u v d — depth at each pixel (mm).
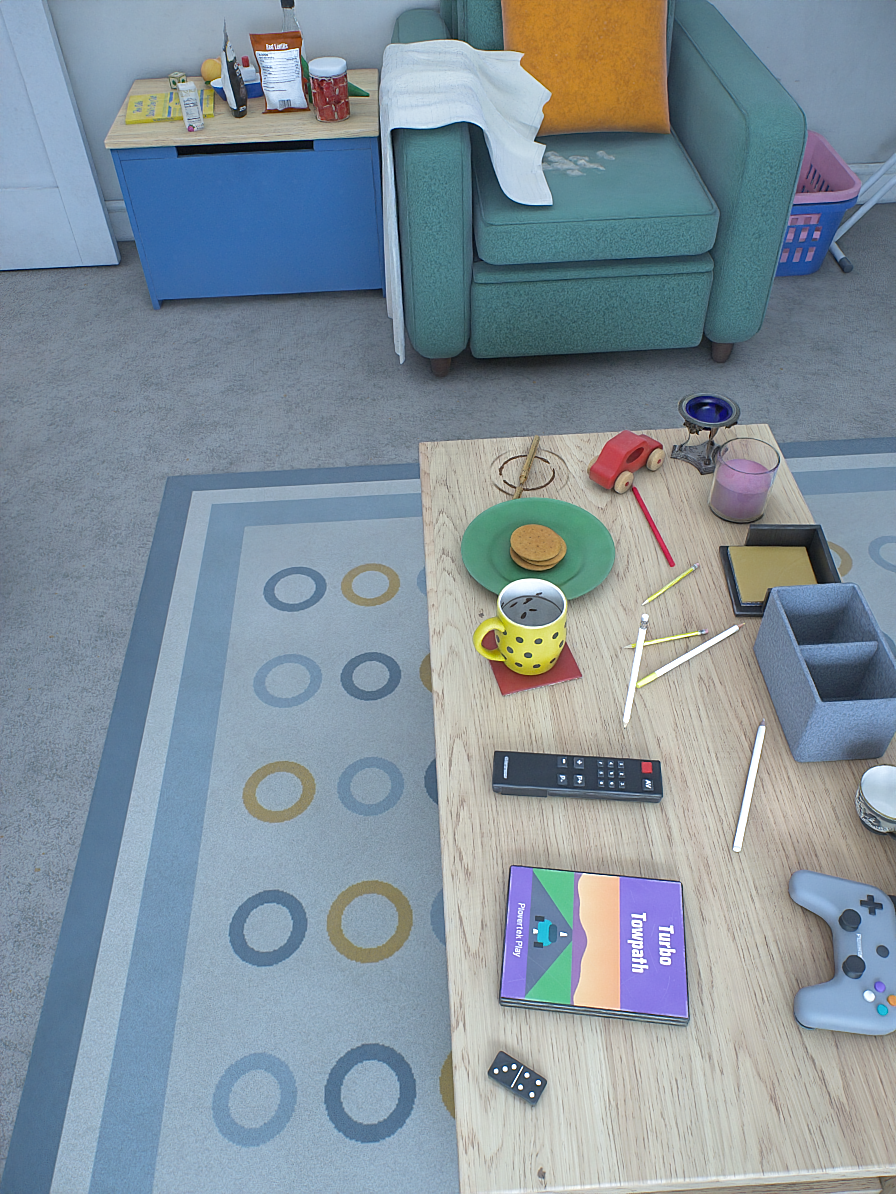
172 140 2322
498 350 2289
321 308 2639
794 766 1035
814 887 906
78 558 1963
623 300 2211
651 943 888
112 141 2317
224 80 2343
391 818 1514
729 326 2254
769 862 958
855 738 1007
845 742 1011
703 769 1036
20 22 2368
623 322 2252
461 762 1050
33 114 2535
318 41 2600
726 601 1207
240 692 1698
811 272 2693
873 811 940
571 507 1313
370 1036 1284
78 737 1649
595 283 2177
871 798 992
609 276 2165
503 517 1309
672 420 2238
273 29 2573
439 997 1317
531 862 965
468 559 1248
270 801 1541
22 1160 1192
